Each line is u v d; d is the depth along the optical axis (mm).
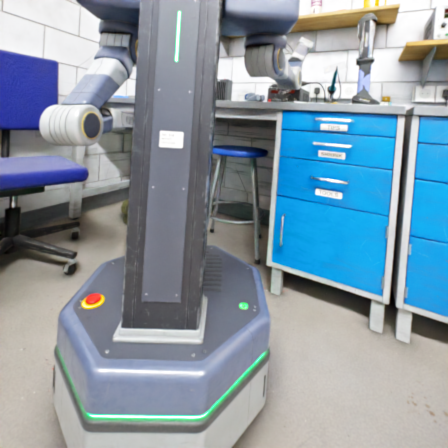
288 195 1024
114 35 709
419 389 709
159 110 513
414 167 842
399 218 931
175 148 517
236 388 524
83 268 1152
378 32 1515
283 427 598
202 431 461
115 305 611
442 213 808
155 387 456
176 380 459
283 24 645
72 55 1661
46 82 1385
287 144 1028
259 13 616
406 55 1348
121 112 706
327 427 604
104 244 1374
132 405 455
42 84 1371
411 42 1191
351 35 1580
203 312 598
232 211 1927
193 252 526
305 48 1169
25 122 1306
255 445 561
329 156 957
